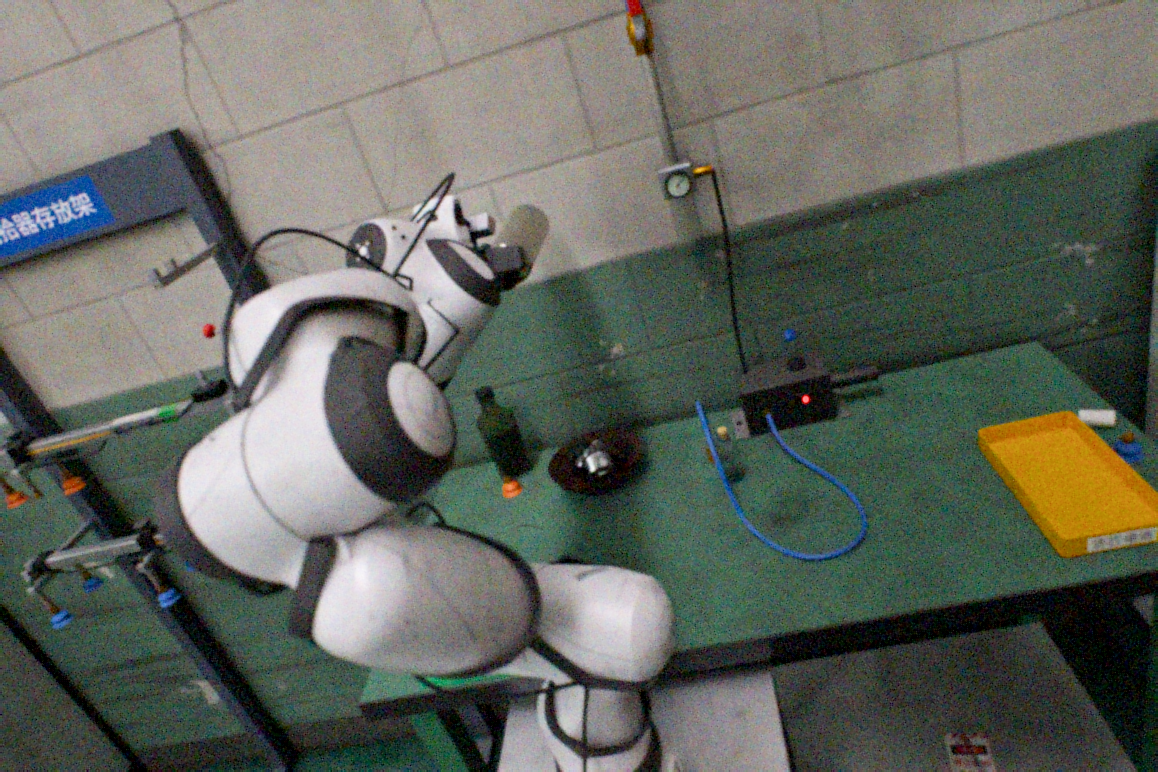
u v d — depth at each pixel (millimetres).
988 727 1414
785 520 1140
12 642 1884
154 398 1560
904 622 933
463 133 1269
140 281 1432
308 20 1195
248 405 495
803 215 1306
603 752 734
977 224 1297
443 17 1183
